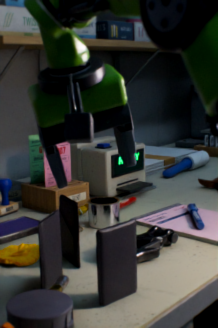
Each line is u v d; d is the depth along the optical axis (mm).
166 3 308
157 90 1894
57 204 1038
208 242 859
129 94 1761
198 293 676
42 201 1064
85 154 1162
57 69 503
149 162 1445
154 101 1885
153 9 320
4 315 618
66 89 494
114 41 1347
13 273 748
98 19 1594
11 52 1338
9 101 1351
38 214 1055
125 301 650
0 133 1339
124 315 613
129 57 1740
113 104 520
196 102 1926
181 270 746
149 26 327
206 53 290
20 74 1371
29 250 813
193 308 669
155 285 696
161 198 1162
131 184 1193
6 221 966
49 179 1073
